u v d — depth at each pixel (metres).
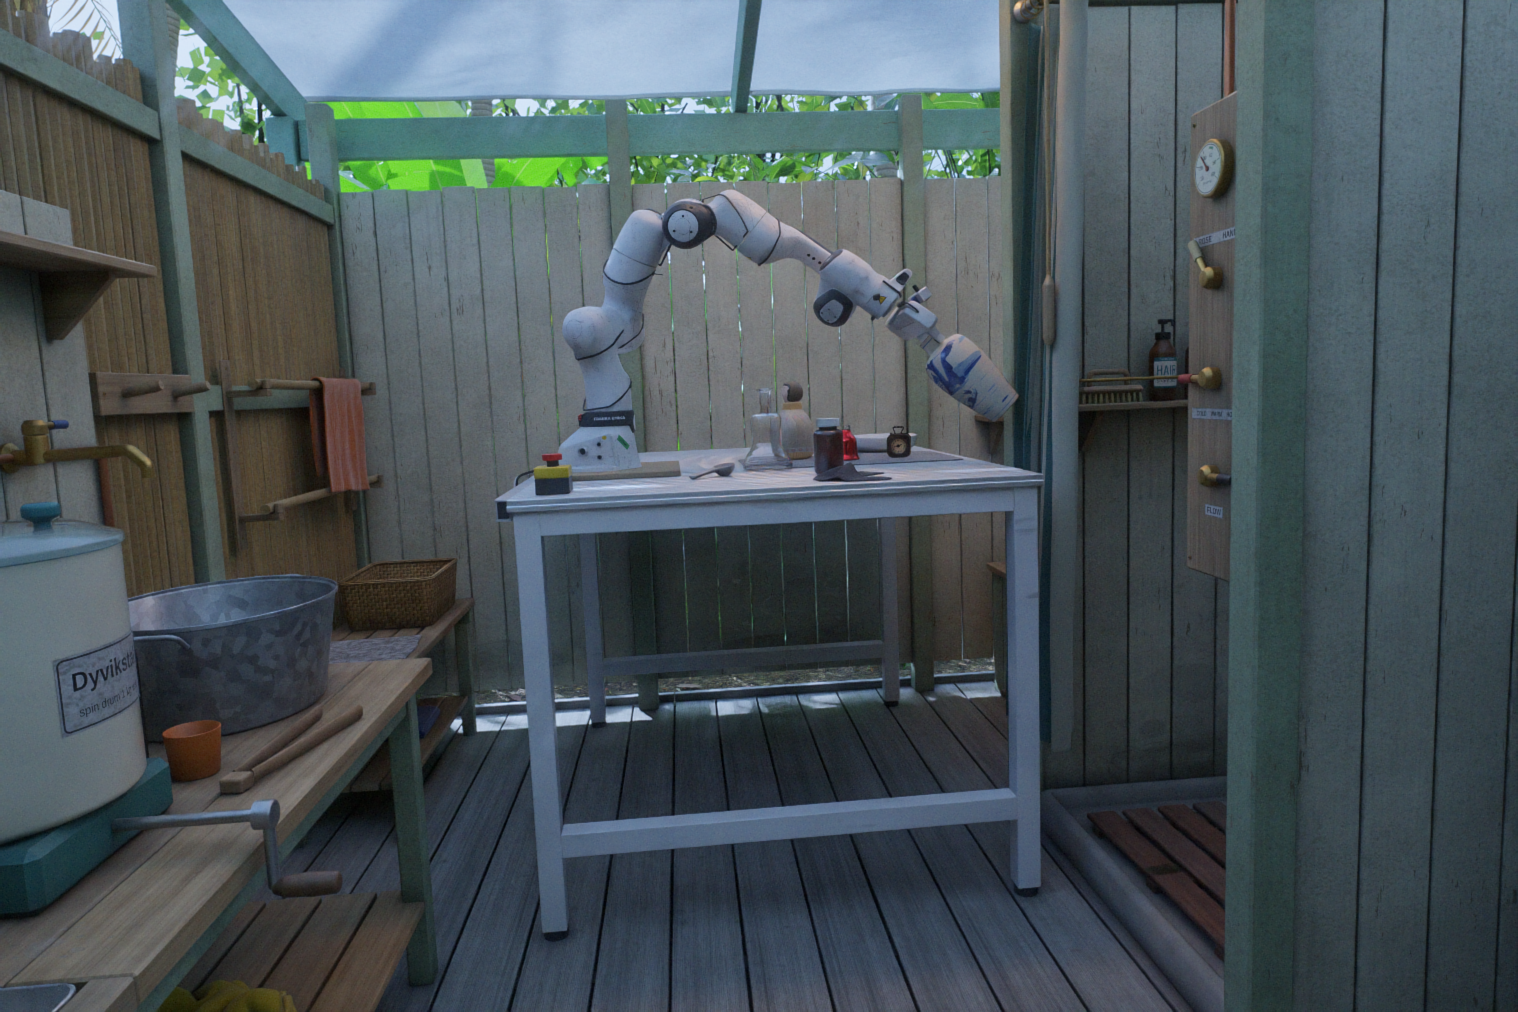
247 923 1.788
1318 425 1.371
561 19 2.924
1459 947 1.483
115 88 1.972
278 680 1.494
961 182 3.344
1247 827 1.415
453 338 3.250
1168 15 2.282
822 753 2.952
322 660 1.601
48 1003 0.836
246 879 1.058
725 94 3.538
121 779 1.050
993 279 3.390
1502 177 1.355
